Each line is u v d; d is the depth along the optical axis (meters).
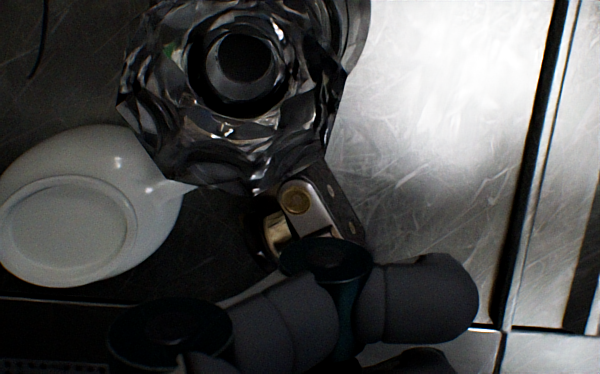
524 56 0.485
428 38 0.480
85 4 0.470
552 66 0.475
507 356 0.573
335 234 0.454
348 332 0.108
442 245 0.535
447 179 0.516
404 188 0.519
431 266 0.110
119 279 0.543
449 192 0.520
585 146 0.508
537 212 0.526
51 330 0.560
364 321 0.107
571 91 0.494
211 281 0.544
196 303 0.097
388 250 0.536
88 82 0.488
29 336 0.562
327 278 0.105
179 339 0.088
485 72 0.489
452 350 0.571
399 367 0.114
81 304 0.553
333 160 0.510
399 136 0.504
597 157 0.511
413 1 0.471
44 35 0.444
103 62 0.484
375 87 0.492
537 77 0.490
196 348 0.087
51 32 0.476
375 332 0.108
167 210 0.460
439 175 0.515
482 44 0.482
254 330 0.095
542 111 0.486
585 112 0.500
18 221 0.447
